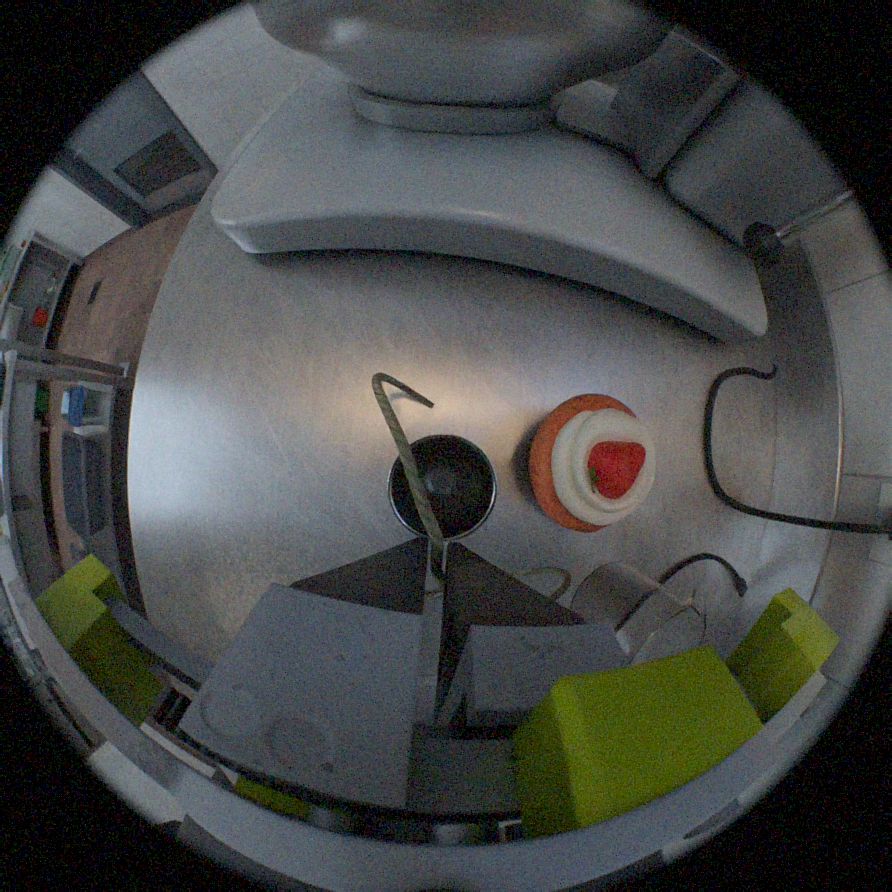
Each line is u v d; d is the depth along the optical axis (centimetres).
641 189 13.7
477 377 19.4
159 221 105.2
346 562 19.2
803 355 15.1
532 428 19.5
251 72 31.8
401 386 16.9
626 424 12.8
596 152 13.6
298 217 13.6
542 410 19.5
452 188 13.4
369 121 13.2
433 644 19.3
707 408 19.5
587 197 13.5
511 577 7.4
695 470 19.8
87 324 103.4
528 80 7.6
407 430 19.3
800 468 15.9
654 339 19.7
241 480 19.0
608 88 13.8
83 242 77.8
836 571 8.1
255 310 19.0
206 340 18.9
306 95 13.1
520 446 19.4
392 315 19.3
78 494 79.2
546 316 19.5
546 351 19.5
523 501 19.4
